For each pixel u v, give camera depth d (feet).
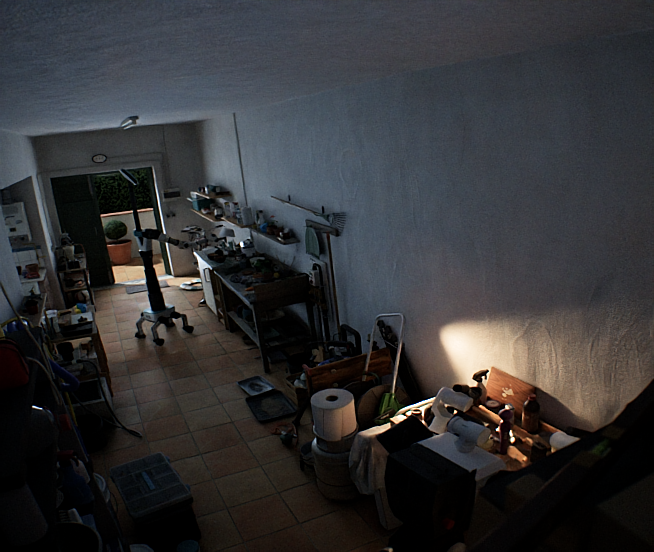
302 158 13.765
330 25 4.230
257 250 19.434
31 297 11.447
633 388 5.821
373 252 11.298
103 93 7.616
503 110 6.878
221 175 22.180
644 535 1.303
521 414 7.518
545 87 6.121
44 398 4.795
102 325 19.332
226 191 21.213
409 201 9.626
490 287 8.026
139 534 8.029
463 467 4.238
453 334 9.168
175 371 15.047
